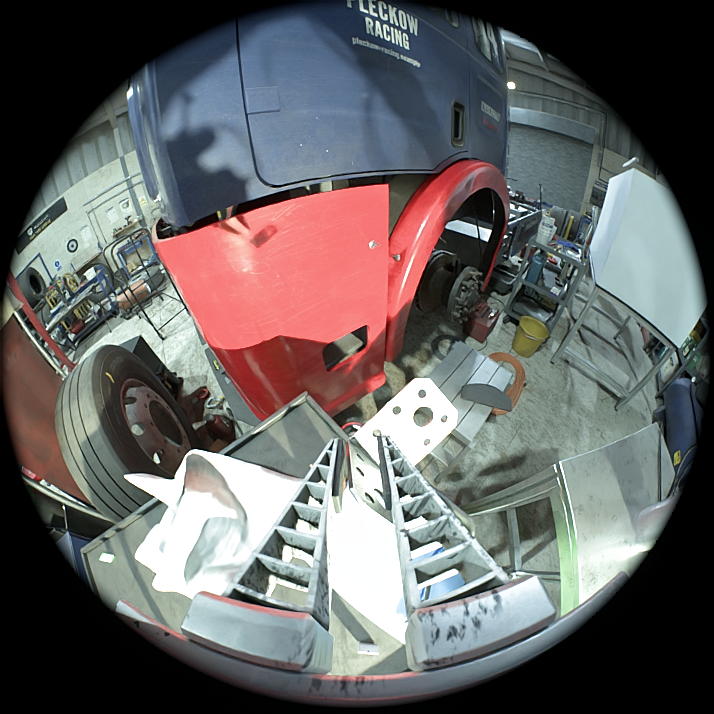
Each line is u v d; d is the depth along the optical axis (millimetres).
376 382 1070
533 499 688
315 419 386
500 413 1361
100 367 563
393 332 923
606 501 189
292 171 406
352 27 186
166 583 131
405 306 882
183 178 272
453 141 698
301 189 1504
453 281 1275
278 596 189
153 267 3363
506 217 1239
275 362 659
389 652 126
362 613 174
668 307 559
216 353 657
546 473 293
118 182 2675
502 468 1121
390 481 61
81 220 2404
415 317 2123
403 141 525
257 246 429
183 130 212
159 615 115
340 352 888
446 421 109
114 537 190
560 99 2107
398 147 530
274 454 343
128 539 198
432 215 699
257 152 332
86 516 440
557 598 460
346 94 344
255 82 221
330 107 351
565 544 189
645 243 567
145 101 130
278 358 653
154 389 1052
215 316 510
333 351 894
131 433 592
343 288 643
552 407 1338
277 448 350
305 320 630
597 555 133
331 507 57
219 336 565
